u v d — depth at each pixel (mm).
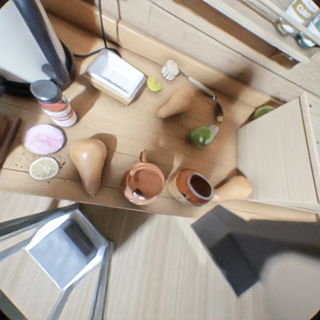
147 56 424
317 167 264
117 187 316
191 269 1191
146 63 427
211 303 1180
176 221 1248
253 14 286
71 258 761
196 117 441
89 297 939
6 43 217
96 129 333
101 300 457
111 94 347
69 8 348
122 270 1030
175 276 1137
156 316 1034
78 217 897
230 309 1220
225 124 475
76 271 756
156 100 407
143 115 381
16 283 850
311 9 253
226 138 461
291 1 280
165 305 1068
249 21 277
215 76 449
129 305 997
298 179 290
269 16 307
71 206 835
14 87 283
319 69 404
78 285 934
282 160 326
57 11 359
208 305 1169
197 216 362
